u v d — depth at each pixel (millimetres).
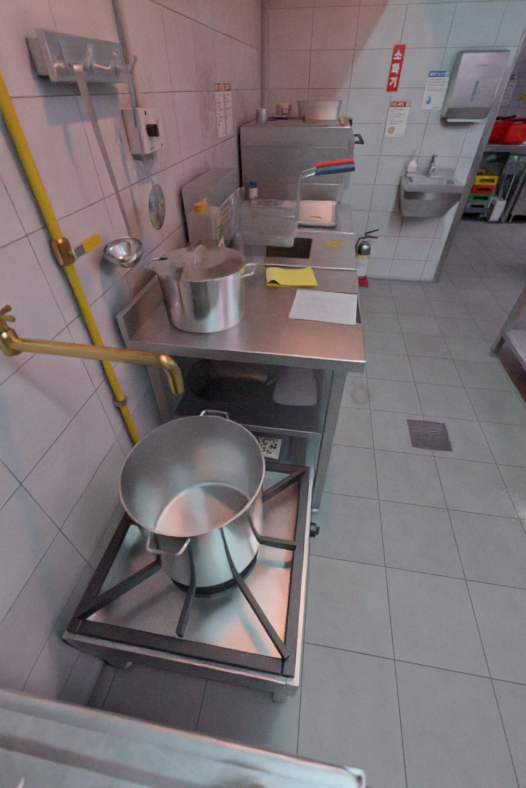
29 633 782
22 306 670
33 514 756
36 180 643
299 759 364
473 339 2560
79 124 770
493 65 2218
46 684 858
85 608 834
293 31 2350
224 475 1062
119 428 1074
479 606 1248
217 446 974
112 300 965
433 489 1611
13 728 383
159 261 1007
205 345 984
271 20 2333
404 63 2366
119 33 874
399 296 3088
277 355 952
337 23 2293
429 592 1284
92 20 776
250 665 772
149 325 1068
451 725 1017
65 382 812
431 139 2610
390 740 994
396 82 2432
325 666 1121
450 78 2378
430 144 2631
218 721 1026
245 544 811
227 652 790
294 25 2331
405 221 3004
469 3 2147
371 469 1697
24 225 656
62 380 801
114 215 933
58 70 640
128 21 905
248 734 1005
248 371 1417
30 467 733
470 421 1936
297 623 833
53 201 719
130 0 904
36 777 360
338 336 1016
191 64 1314
